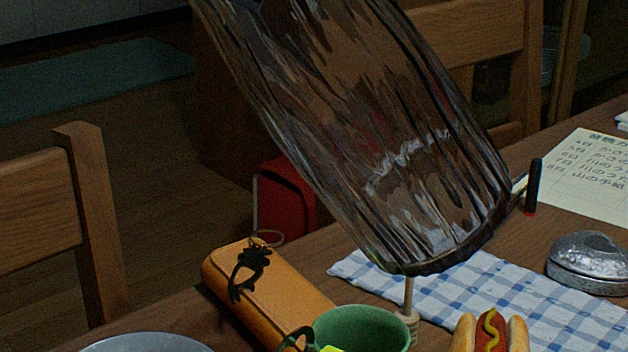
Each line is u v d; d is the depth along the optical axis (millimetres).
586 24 2379
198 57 2406
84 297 798
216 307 739
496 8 1188
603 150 1031
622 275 756
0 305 1925
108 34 3560
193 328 712
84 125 745
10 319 1881
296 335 539
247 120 2321
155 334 604
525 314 734
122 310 793
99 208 753
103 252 765
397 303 744
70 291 1978
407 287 678
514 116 1293
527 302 747
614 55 2344
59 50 3416
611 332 715
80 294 1969
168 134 2742
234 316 727
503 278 780
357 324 608
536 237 853
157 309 735
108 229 764
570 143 1047
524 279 781
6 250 708
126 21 3596
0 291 1972
